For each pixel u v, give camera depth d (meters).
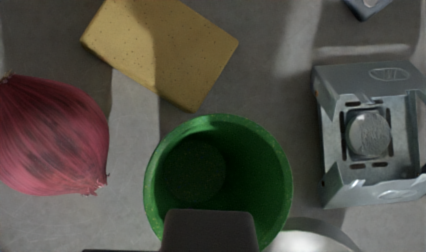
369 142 0.407
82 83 0.386
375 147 0.408
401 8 0.430
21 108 0.317
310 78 0.417
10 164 0.314
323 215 0.420
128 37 0.357
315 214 0.419
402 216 0.431
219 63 0.368
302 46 0.416
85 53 0.387
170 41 0.362
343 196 0.390
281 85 0.413
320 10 0.418
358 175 0.413
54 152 0.314
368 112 0.417
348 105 0.423
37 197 0.382
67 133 0.316
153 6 0.360
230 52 0.370
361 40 0.424
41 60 0.381
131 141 0.393
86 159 0.329
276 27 0.412
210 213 0.193
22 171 0.315
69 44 0.385
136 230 0.394
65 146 0.316
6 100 0.321
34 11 0.380
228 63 0.405
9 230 0.379
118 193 0.392
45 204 0.383
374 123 0.408
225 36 0.369
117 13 0.356
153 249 0.396
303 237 0.404
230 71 0.406
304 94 0.416
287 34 0.413
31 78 0.334
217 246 0.171
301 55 0.416
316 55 0.418
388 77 0.396
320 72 0.399
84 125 0.324
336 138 0.410
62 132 0.315
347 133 0.407
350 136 0.404
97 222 0.389
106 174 0.356
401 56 0.430
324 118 0.409
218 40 0.368
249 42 0.408
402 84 0.389
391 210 0.430
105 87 0.389
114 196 0.391
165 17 0.362
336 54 0.421
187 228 0.181
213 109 0.404
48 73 0.382
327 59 0.419
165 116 0.397
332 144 0.410
